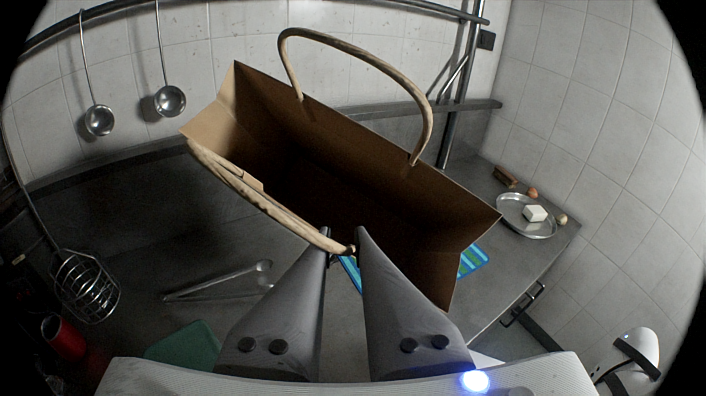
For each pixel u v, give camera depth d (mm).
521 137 1117
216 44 542
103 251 596
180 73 533
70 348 319
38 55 272
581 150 870
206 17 491
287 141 371
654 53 454
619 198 753
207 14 488
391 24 741
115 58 421
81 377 317
